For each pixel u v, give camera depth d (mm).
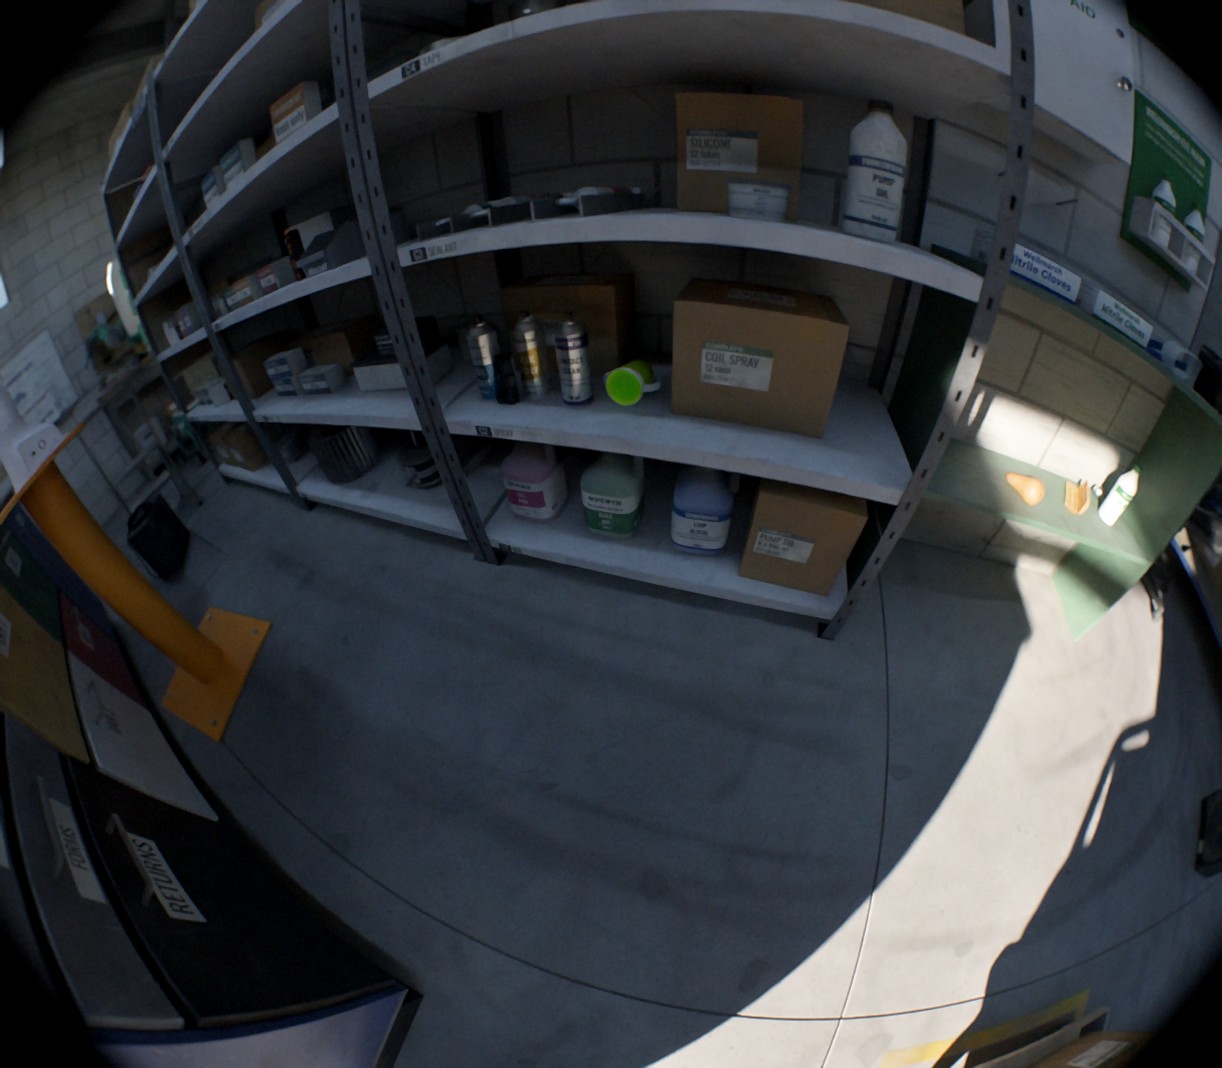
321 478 1388
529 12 337
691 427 748
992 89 159
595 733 842
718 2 189
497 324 1093
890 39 164
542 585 1135
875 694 840
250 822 606
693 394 738
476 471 1324
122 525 1571
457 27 377
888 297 714
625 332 884
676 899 583
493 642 1012
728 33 259
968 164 408
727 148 489
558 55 343
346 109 343
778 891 569
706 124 464
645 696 899
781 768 753
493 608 1086
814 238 396
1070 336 527
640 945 518
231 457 1516
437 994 413
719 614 1041
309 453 1544
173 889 193
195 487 1731
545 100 587
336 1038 177
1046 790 541
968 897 442
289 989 187
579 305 806
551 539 1090
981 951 332
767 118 426
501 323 1087
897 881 526
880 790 678
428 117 534
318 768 747
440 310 1100
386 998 306
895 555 1134
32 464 254
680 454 717
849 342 832
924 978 341
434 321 910
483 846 663
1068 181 285
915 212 545
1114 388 518
